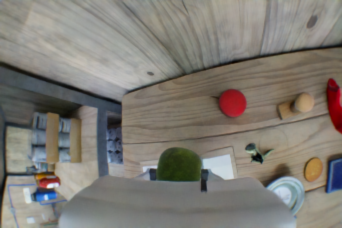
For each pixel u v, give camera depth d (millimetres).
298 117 180
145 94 351
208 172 172
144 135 329
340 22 78
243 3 127
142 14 148
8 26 72
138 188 124
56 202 1049
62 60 201
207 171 176
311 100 122
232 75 257
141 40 201
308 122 168
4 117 414
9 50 110
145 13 148
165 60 267
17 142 862
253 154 203
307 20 118
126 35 184
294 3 99
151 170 182
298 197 138
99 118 383
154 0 128
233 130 239
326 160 131
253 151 201
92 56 216
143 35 190
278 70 211
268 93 217
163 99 323
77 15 121
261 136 211
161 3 134
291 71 197
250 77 239
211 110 266
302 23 129
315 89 166
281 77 207
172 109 307
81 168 385
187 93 297
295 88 190
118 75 304
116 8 130
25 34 105
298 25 136
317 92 163
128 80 336
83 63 230
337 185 95
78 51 192
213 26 177
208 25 176
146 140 324
